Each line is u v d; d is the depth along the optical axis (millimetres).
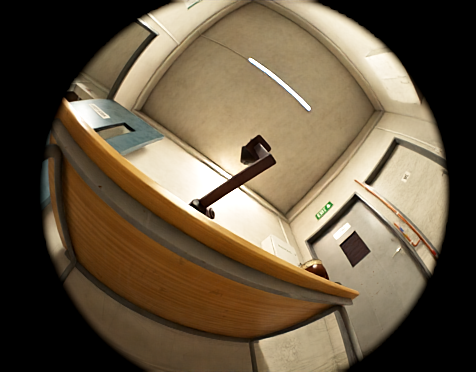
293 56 1638
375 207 1364
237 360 422
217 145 2273
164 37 919
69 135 113
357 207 1726
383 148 1558
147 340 297
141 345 256
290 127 2182
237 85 1880
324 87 1862
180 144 1964
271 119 2126
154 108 1926
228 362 393
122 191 165
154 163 1274
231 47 1568
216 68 1734
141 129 1124
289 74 1796
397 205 1159
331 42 1230
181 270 241
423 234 629
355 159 2027
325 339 797
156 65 1332
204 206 349
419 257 570
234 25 1337
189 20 886
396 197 1211
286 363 481
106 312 265
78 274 268
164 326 411
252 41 1520
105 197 140
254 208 2110
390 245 1033
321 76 1774
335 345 712
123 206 152
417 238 686
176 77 1738
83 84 940
